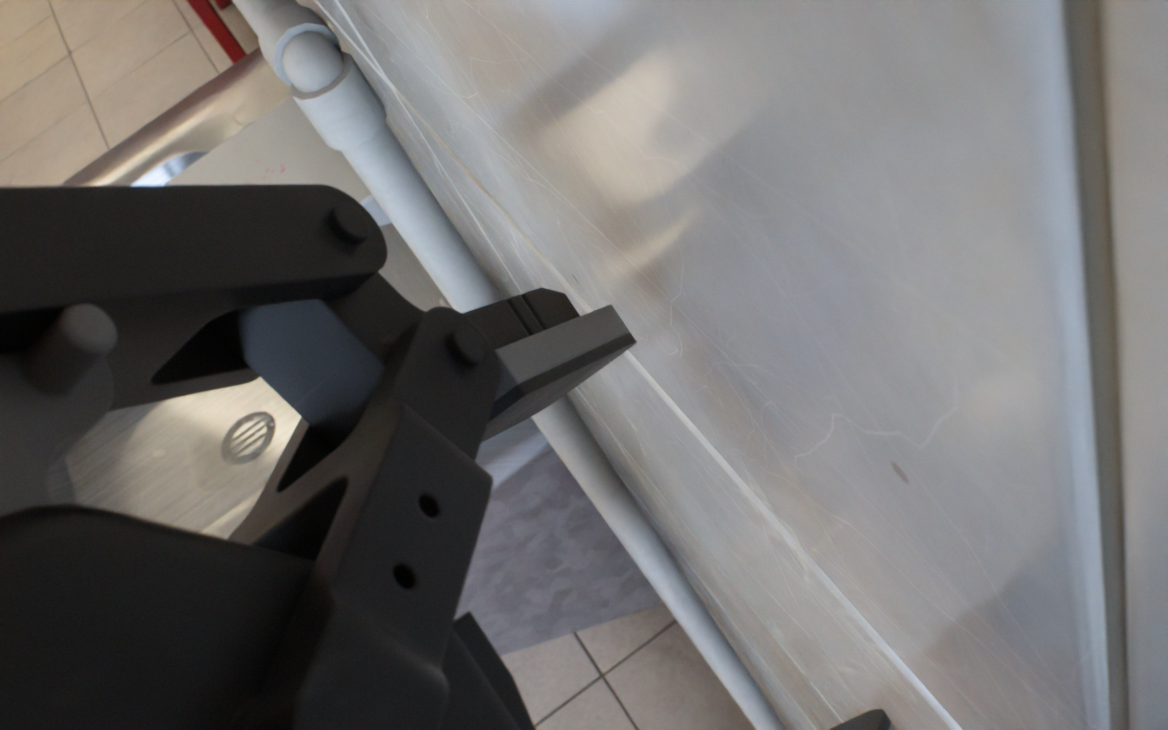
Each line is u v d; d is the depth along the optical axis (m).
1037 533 0.093
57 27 3.388
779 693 0.726
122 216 0.105
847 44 0.067
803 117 0.080
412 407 0.122
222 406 0.963
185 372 0.127
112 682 0.081
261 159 0.614
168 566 0.090
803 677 0.437
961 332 0.080
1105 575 0.090
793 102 0.080
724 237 0.121
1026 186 0.059
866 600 0.192
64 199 0.101
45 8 3.509
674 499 0.438
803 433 0.150
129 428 0.989
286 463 0.133
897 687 0.224
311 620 0.091
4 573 0.080
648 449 0.394
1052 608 0.102
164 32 3.101
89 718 0.078
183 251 0.108
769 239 0.107
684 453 0.297
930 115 0.063
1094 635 0.098
